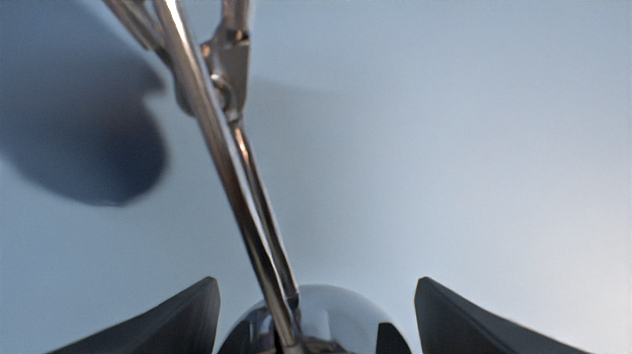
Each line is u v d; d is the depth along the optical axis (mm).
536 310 258
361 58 243
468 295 258
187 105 87
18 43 245
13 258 260
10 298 263
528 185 250
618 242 253
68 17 243
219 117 79
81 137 251
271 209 106
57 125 250
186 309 110
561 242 253
